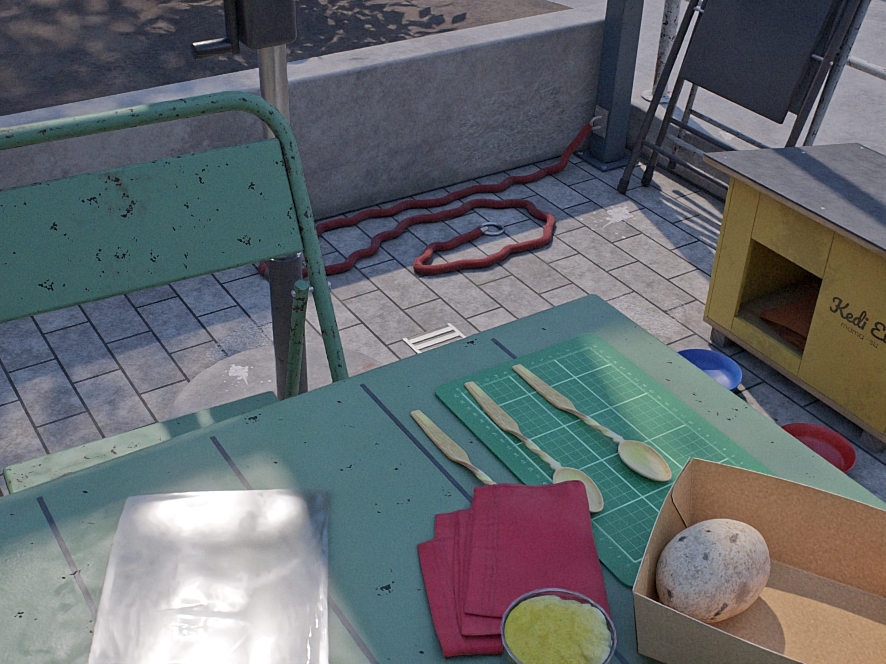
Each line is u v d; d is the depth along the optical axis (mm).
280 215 1258
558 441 896
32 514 813
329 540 799
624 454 878
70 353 2235
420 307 2416
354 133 2654
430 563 778
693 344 2325
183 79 2743
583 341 1017
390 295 2453
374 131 2684
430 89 2714
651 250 2656
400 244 2646
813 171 2130
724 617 718
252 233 1245
